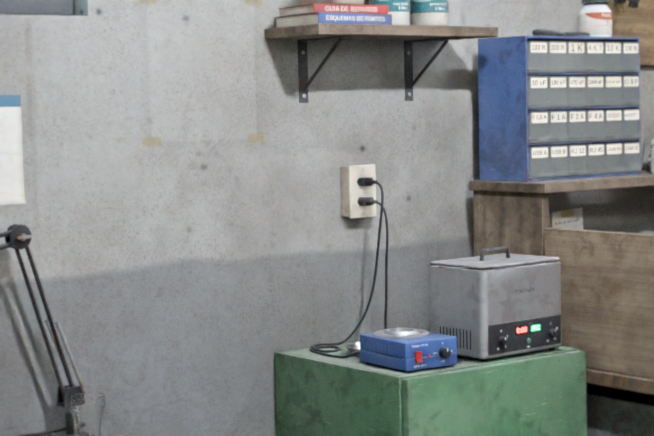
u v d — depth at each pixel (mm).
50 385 2964
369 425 3013
